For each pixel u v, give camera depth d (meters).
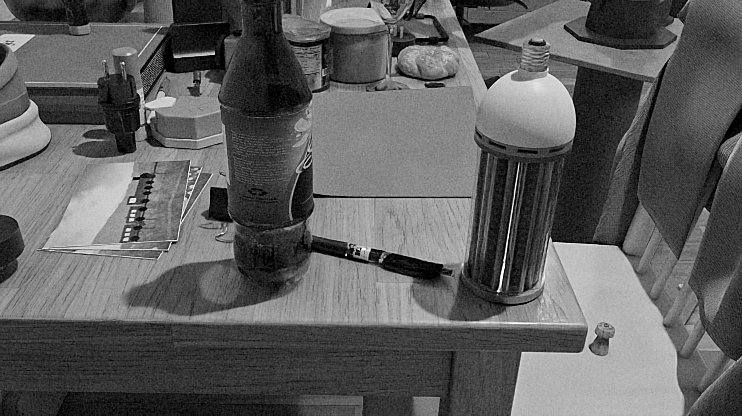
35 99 0.774
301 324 0.506
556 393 0.843
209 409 1.405
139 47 0.897
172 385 0.597
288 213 0.492
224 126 0.470
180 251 0.577
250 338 0.511
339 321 0.507
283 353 0.580
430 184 0.689
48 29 0.954
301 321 0.506
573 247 1.125
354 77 0.927
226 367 0.587
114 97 0.690
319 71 0.867
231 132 0.465
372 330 0.508
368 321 0.507
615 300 1.007
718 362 0.826
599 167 1.493
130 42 0.914
